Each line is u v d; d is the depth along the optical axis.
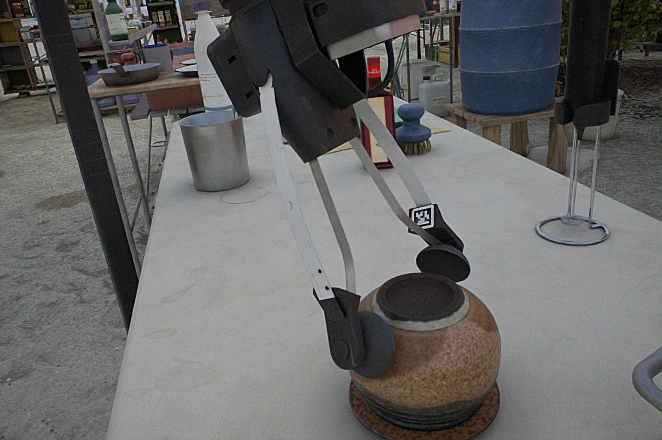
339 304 0.312
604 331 0.445
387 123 0.859
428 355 0.323
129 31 2.547
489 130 2.678
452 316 0.335
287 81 0.316
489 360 0.335
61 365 1.732
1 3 7.674
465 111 2.868
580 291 0.503
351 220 0.707
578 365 0.410
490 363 0.336
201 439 0.378
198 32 1.241
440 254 0.409
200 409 0.406
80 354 1.778
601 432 0.350
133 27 2.547
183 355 0.470
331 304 0.313
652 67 5.409
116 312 2.004
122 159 4.067
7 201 3.381
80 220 2.942
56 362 1.750
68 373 1.689
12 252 2.622
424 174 0.847
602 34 0.520
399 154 0.389
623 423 0.355
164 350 0.480
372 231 0.669
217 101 1.277
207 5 1.229
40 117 6.174
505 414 0.372
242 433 0.379
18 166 4.175
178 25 8.004
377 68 0.834
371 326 0.316
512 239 0.613
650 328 0.443
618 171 2.845
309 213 0.744
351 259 0.332
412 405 0.330
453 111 2.980
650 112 3.860
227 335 0.492
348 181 0.851
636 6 4.242
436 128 1.094
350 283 0.330
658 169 2.816
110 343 1.820
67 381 1.653
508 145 3.456
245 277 0.591
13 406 1.569
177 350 0.478
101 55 8.121
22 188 3.613
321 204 0.771
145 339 0.498
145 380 0.443
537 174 0.799
